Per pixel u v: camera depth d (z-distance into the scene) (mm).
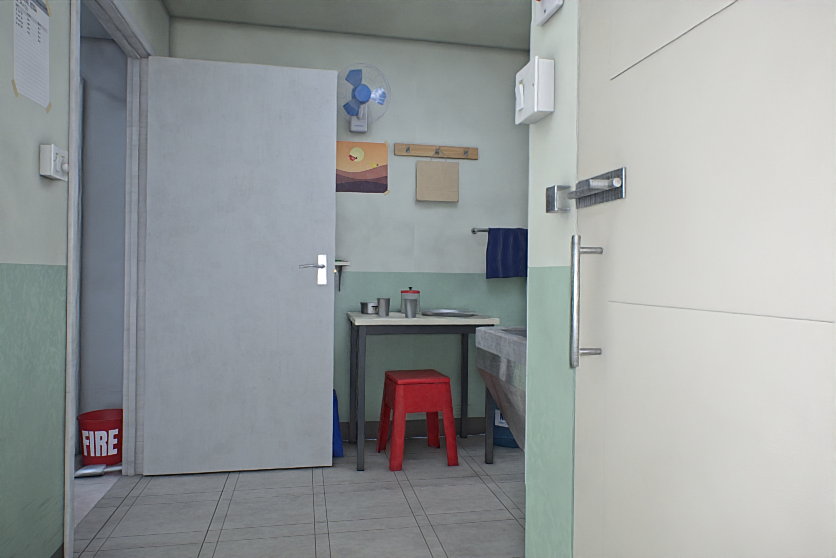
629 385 717
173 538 2107
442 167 3435
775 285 500
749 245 530
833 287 445
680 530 618
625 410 726
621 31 746
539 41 1013
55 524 1774
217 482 2675
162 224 2744
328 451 2902
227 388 2805
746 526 526
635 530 701
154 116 2736
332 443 3074
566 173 902
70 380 1838
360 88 3091
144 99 2769
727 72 560
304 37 3320
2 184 1437
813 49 465
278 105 2849
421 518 2308
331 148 2902
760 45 520
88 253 3096
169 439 2753
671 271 642
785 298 489
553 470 935
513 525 2253
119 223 3126
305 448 2880
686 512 609
